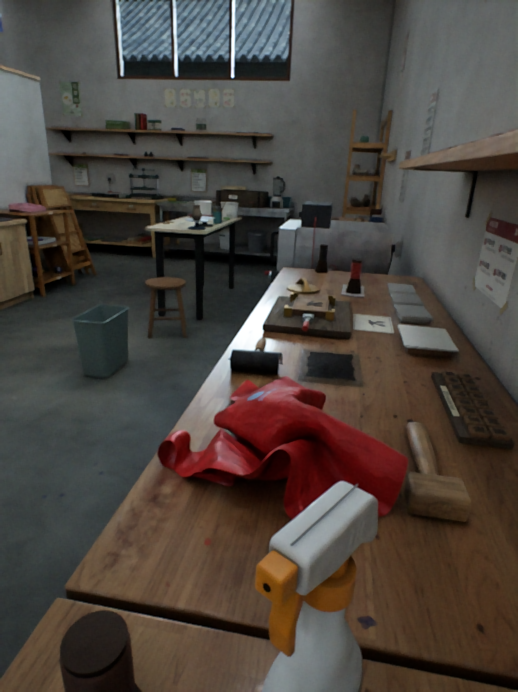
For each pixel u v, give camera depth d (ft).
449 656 1.281
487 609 1.427
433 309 4.705
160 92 19.773
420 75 8.455
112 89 20.080
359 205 15.116
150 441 6.800
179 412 7.644
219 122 19.788
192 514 1.767
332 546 0.718
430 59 7.483
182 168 20.720
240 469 1.771
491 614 1.411
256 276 17.873
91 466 6.178
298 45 18.220
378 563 1.579
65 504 5.468
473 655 1.286
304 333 3.777
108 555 1.565
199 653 1.260
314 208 6.929
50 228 15.049
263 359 2.968
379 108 18.513
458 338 3.871
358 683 0.950
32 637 1.284
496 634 1.349
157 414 7.553
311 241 7.117
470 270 4.049
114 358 8.929
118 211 20.110
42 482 5.828
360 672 0.961
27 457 6.309
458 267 4.457
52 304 13.209
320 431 1.892
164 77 19.722
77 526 5.143
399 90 12.100
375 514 0.854
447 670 1.276
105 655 0.925
